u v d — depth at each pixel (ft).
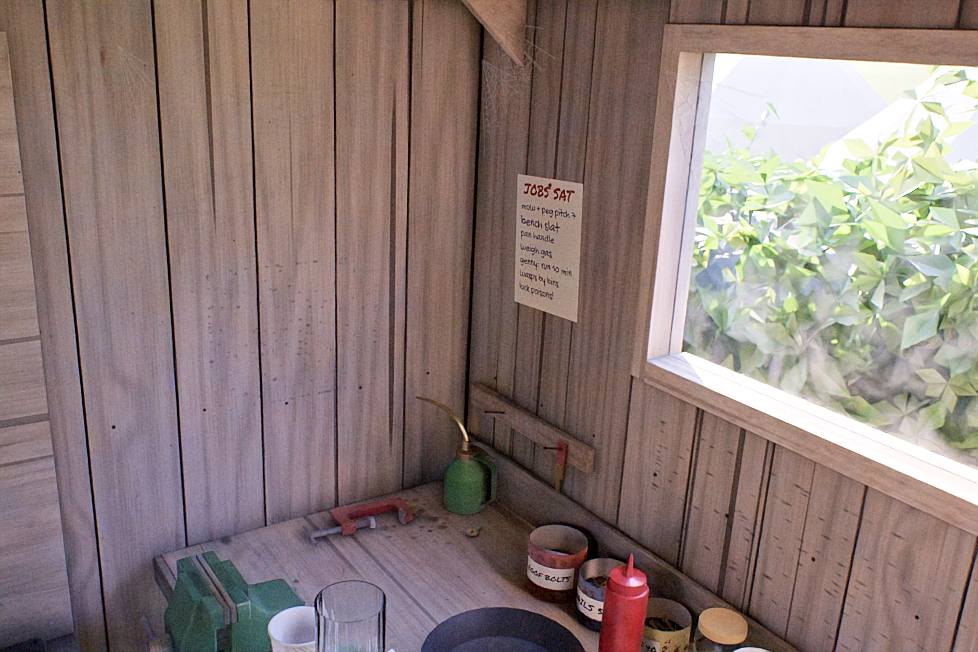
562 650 4.120
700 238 7.217
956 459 5.060
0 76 3.782
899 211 5.655
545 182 4.801
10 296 4.043
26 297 4.082
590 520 4.818
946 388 4.996
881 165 6.803
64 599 4.584
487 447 5.279
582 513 4.867
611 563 4.525
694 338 6.330
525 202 4.971
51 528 4.444
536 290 4.999
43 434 4.295
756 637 3.955
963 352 4.767
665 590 4.403
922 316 4.744
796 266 5.411
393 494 5.555
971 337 4.751
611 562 4.523
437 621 4.369
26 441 4.260
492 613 4.270
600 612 4.301
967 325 4.755
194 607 3.757
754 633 3.962
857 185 6.140
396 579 4.689
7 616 4.442
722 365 6.131
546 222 4.841
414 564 4.831
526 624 4.251
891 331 5.194
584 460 4.778
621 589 3.725
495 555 4.953
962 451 4.984
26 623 4.507
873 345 5.247
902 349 5.125
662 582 4.413
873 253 5.414
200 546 4.898
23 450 4.263
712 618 3.811
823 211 5.634
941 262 4.898
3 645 4.472
